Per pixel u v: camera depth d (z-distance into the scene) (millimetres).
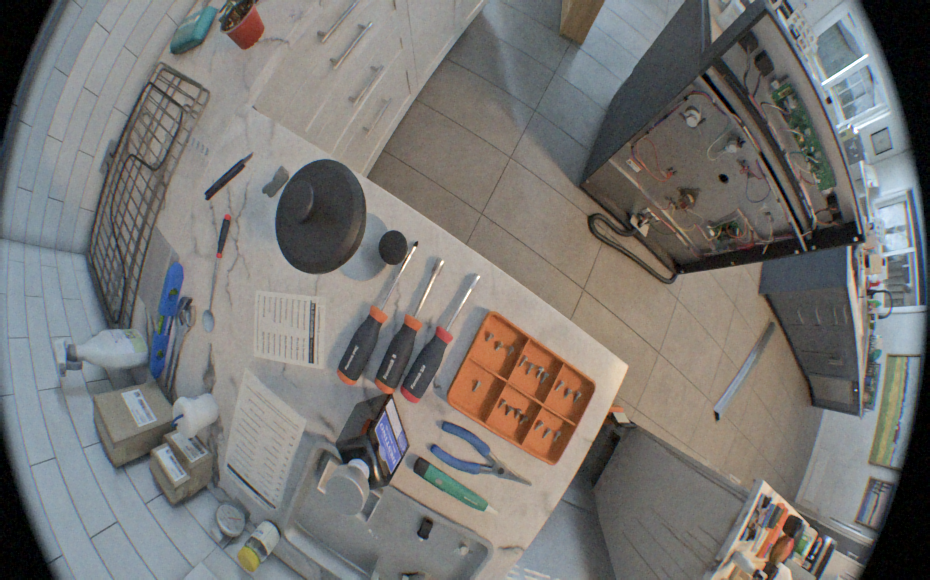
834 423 1116
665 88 662
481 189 1355
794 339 1244
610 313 1348
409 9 792
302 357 398
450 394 396
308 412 395
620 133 982
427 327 406
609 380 410
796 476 1350
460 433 389
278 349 397
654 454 955
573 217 1362
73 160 226
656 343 1349
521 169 1365
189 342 391
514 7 1418
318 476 389
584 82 1404
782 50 232
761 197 606
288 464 389
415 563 387
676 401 1339
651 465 938
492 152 1364
